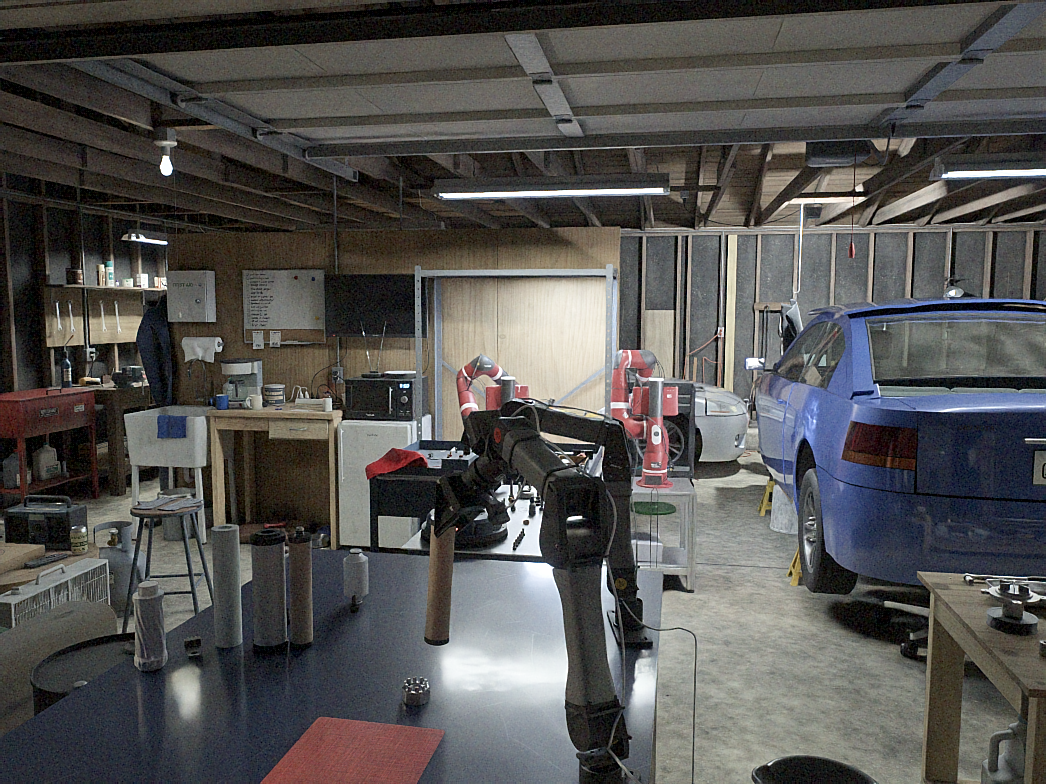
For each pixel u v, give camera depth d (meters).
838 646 3.763
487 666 1.617
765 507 6.138
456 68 2.492
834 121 3.206
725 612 4.182
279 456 5.818
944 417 3.228
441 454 3.976
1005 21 1.982
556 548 1.160
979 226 8.807
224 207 8.193
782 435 4.963
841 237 9.179
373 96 2.823
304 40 1.549
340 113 3.049
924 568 3.276
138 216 7.902
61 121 4.394
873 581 4.663
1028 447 3.144
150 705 1.456
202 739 1.341
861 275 9.179
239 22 1.785
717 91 2.731
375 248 5.541
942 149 4.739
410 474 3.404
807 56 2.315
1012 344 4.520
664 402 4.586
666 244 9.539
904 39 2.202
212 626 1.818
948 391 4.019
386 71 2.525
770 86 2.669
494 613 1.898
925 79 2.543
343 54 2.343
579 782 1.158
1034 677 1.686
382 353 5.603
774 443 5.370
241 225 9.185
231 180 6.032
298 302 5.670
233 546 1.693
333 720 1.402
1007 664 1.748
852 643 3.797
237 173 6.114
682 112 2.904
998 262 8.908
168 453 5.321
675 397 4.583
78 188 7.093
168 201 7.275
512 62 2.431
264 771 1.249
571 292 5.324
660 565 4.483
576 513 1.202
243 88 2.634
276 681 1.550
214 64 2.440
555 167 5.624
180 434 5.265
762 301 9.401
